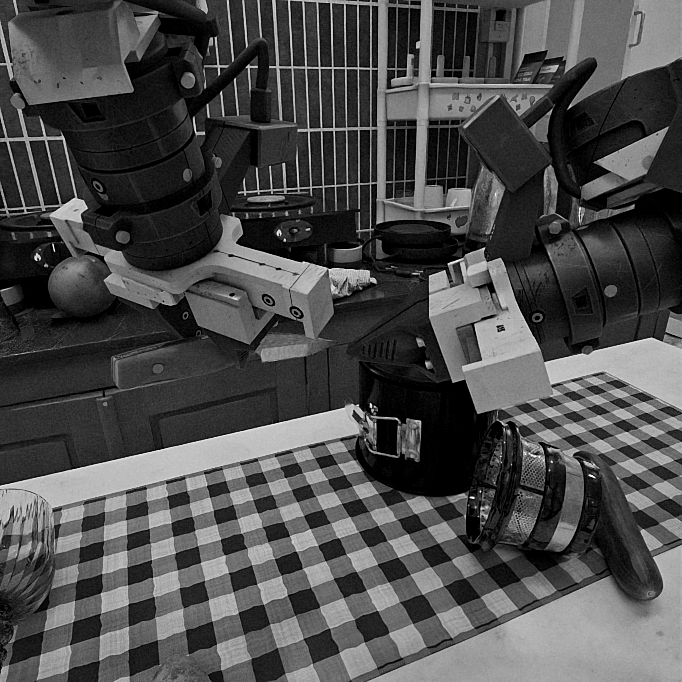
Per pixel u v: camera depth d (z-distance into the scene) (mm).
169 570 459
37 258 876
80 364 789
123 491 561
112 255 274
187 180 237
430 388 501
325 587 438
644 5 2708
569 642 386
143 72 196
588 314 252
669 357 844
